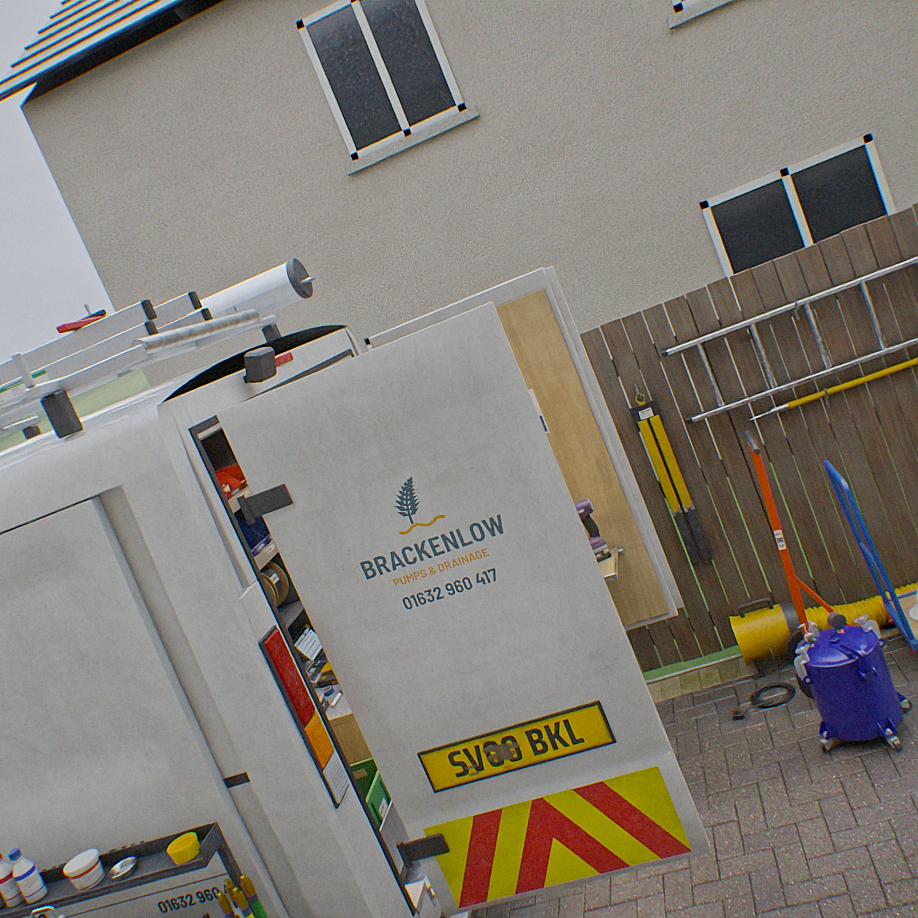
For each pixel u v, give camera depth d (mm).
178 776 2604
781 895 3129
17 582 2602
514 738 2599
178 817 2628
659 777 2562
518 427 2408
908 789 3371
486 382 2396
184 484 2468
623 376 4551
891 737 3595
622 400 4578
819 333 4297
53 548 2556
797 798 3562
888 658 4218
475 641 2568
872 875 3057
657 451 4572
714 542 4661
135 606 2536
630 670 2507
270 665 2542
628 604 4135
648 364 4519
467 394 2418
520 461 2427
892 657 4217
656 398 4549
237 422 2530
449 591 2548
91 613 2573
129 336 2738
